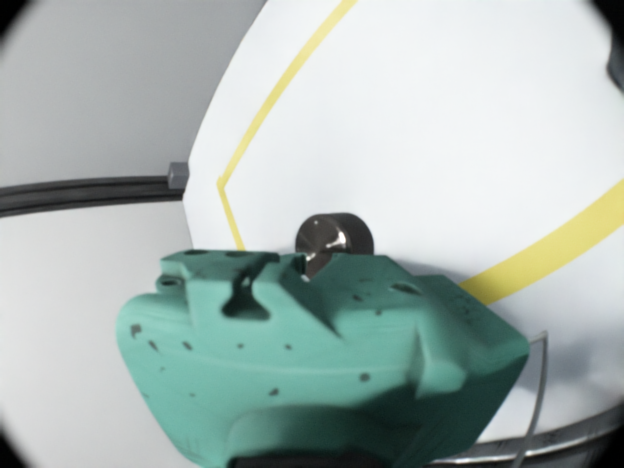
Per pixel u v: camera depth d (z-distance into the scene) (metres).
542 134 0.063
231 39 0.219
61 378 0.148
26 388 0.098
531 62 0.056
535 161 0.069
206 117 0.312
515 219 0.080
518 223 0.079
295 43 0.163
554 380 0.059
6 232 0.153
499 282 0.087
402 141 0.117
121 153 0.283
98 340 0.217
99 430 0.146
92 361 0.195
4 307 0.119
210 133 0.301
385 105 0.120
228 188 0.268
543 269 0.070
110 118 0.220
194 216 0.375
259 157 0.215
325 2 0.132
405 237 0.124
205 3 0.157
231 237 0.274
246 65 0.222
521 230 0.078
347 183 0.148
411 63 0.102
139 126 0.264
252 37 0.210
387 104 0.119
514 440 0.066
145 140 0.293
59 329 0.179
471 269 0.098
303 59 0.159
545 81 0.054
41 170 0.191
